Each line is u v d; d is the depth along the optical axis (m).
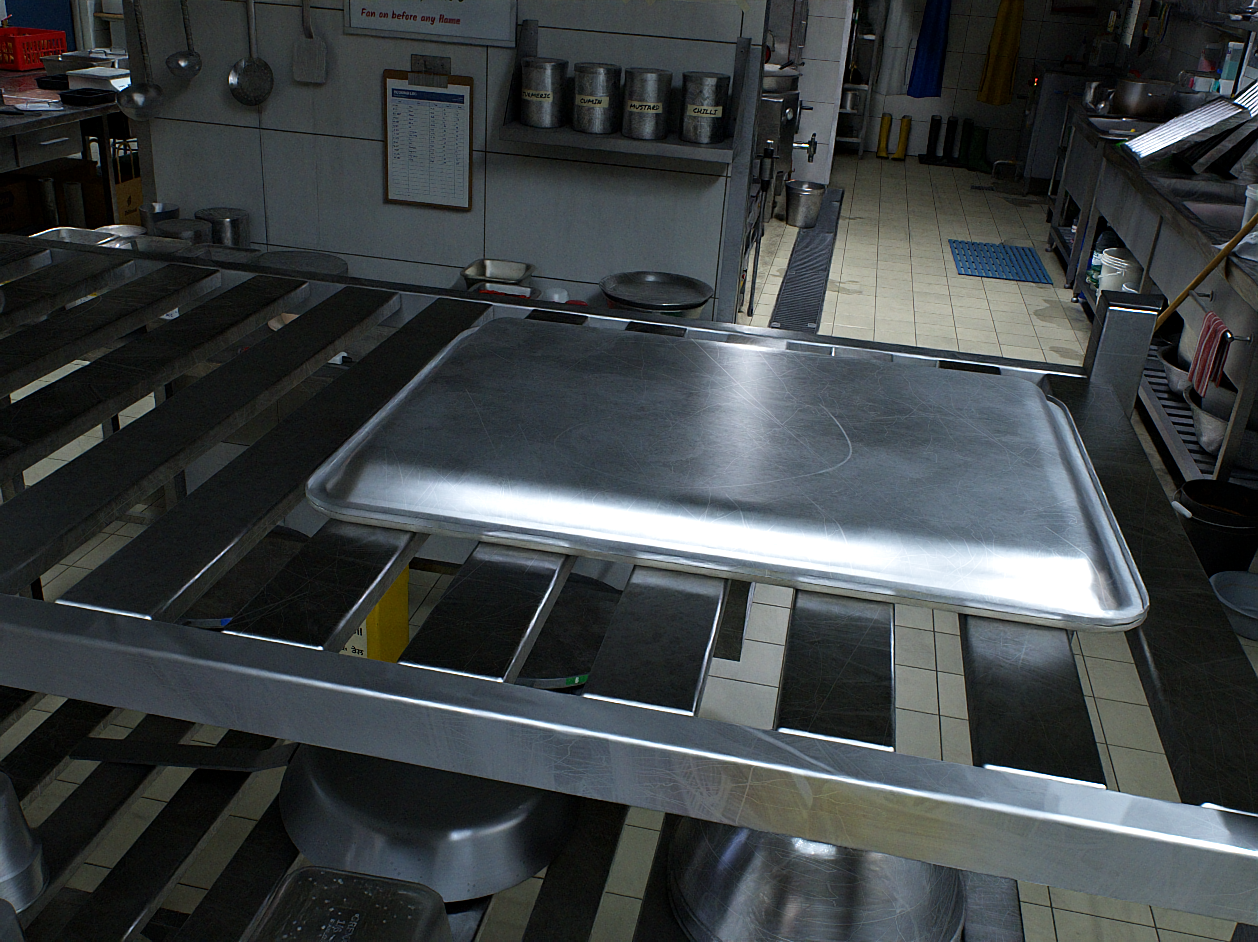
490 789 0.975
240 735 1.104
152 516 3.113
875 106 10.533
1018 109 10.303
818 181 9.140
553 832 0.985
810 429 0.723
